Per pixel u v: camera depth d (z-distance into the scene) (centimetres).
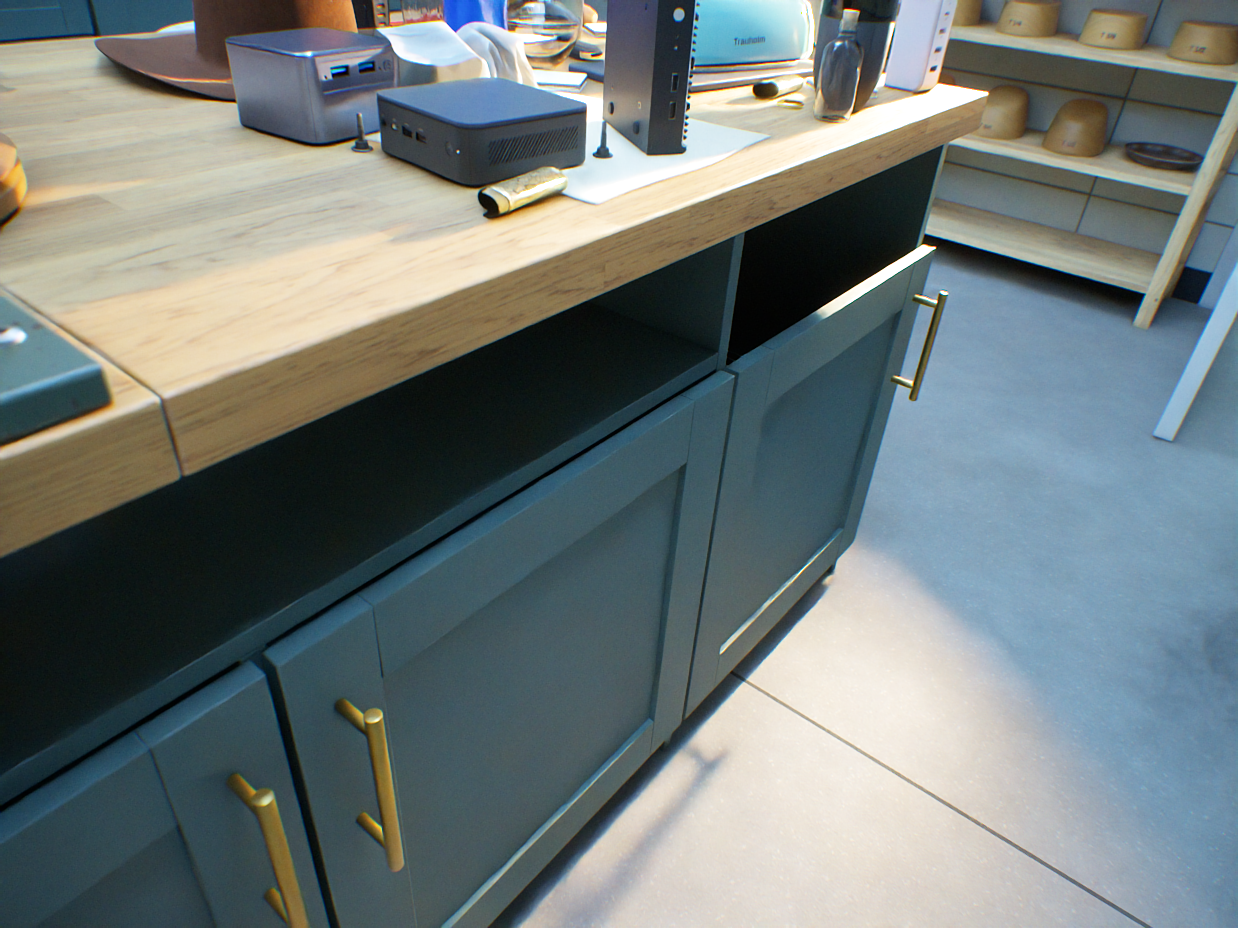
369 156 69.1
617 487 75.1
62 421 35.3
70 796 43.6
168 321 43.3
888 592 148.8
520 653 75.0
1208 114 245.6
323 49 67.8
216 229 54.1
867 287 105.4
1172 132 252.5
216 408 39.9
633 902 101.4
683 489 85.9
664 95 71.1
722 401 84.8
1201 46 219.8
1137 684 134.5
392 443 67.9
